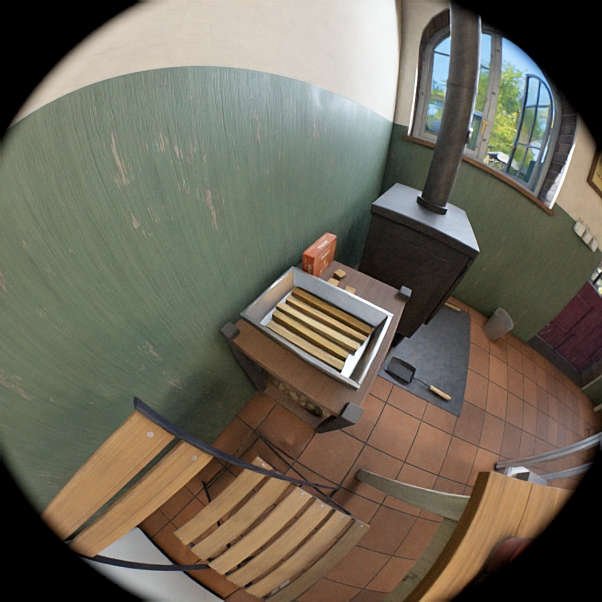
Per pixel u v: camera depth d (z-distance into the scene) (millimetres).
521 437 511
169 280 284
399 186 832
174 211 236
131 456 110
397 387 906
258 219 402
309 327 458
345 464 669
